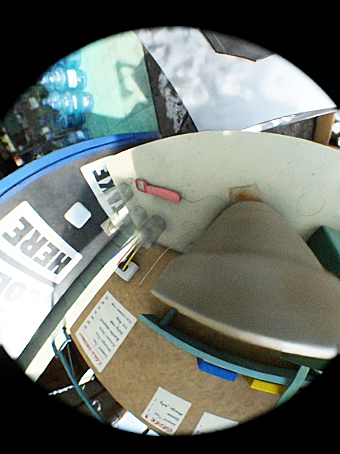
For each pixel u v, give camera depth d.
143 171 0.253
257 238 0.072
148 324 0.204
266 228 0.080
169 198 0.259
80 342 0.215
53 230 0.334
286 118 0.235
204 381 0.133
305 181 0.091
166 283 0.078
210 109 0.158
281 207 0.142
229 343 0.199
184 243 0.405
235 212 0.139
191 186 0.221
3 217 0.139
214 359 0.128
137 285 0.389
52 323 0.297
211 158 0.158
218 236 0.102
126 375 0.154
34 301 0.245
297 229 0.142
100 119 0.819
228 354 0.167
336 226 0.081
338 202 0.065
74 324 0.264
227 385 0.112
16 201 0.173
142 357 0.200
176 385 0.134
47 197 0.282
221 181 0.179
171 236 0.417
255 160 0.122
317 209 0.097
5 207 0.140
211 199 0.219
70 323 0.363
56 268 0.361
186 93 0.146
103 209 0.557
